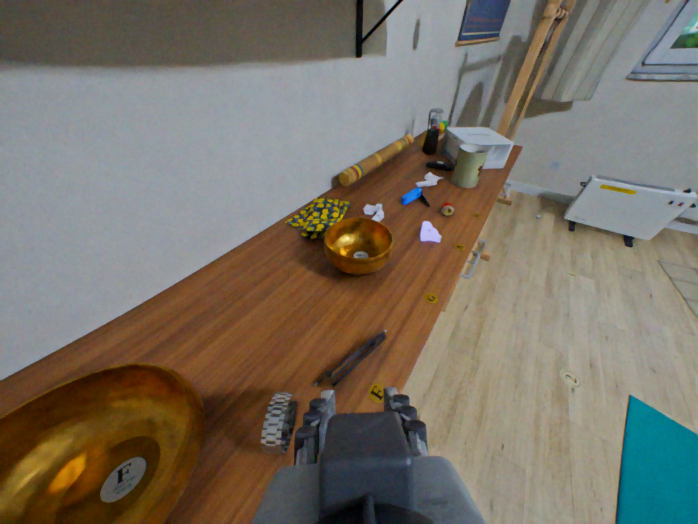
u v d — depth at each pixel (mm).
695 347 1461
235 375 405
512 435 1079
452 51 1317
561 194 2560
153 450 319
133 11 361
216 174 522
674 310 1643
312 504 95
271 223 704
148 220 454
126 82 374
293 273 572
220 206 556
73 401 316
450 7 1117
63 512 286
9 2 297
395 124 1096
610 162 2269
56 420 312
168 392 348
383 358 440
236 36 464
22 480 295
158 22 381
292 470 113
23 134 327
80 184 374
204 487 313
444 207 771
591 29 1789
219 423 358
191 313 482
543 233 2183
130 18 360
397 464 86
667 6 1786
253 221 648
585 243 2110
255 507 303
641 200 1953
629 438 1110
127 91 378
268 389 393
